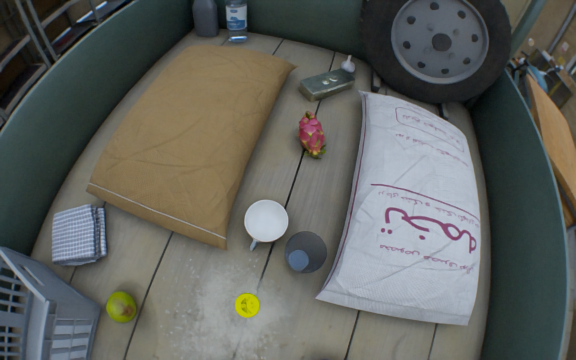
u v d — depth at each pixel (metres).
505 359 0.310
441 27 0.541
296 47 0.944
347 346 0.455
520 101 0.517
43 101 0.408
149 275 0.495
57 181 0.544
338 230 0.584
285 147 0.686
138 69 0.766
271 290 0.508
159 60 0.864
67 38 1.208
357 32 0.832
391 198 0.479
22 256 0.365
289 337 0.461
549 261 0.308
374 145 0.564
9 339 0.282
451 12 0.482
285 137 0.703
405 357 0.438
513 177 0.538
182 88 0.568
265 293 0.504
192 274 0.509
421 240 0.433
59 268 0.458
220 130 0.525
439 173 0.505
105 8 1.462
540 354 0.203
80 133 0.597
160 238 0.539
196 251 0.534
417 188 0.484
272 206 0.565
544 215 0.369
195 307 0.475
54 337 0.259
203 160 0.494
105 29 0.520
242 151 0.545
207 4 0.803
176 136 0.499
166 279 0.496
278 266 0.535
